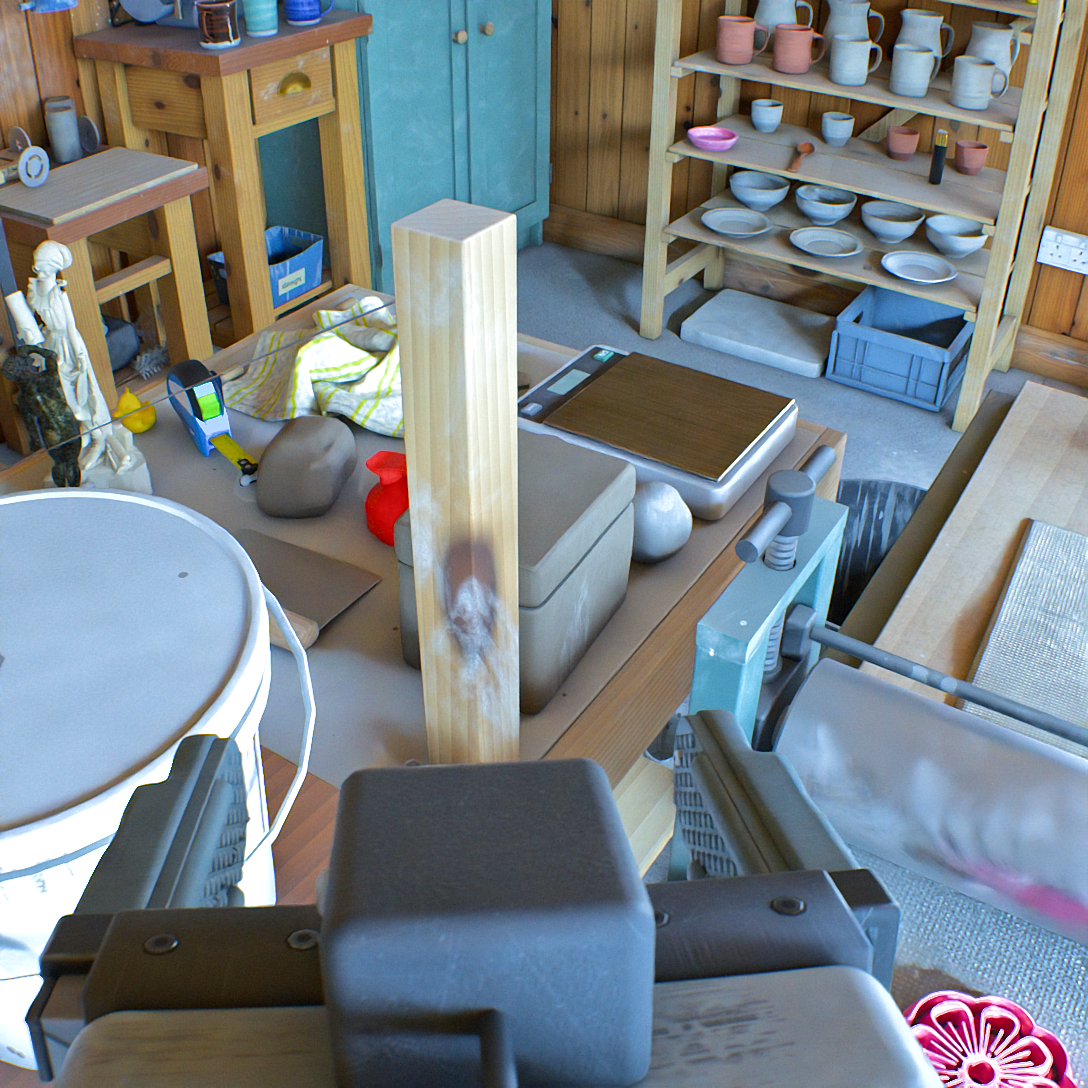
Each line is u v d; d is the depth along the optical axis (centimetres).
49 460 108.6
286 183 290.0
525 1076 10.6
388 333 121.2
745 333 295.0
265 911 14.1
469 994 10.3
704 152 266.4
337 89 248.6
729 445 103.6
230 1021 11.8
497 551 63.4
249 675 44.3
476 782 12.9
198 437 108.8
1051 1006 48.8
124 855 17.1
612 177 333.2
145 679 43.8
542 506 80.0
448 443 58.0
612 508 83.0
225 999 12.4
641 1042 10.7
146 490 103.1
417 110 278.8
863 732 51.3
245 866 44.9
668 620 90.6
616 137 325.7
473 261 52.1
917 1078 10.8
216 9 213.2
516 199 330.6
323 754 78.1
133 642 45.6
